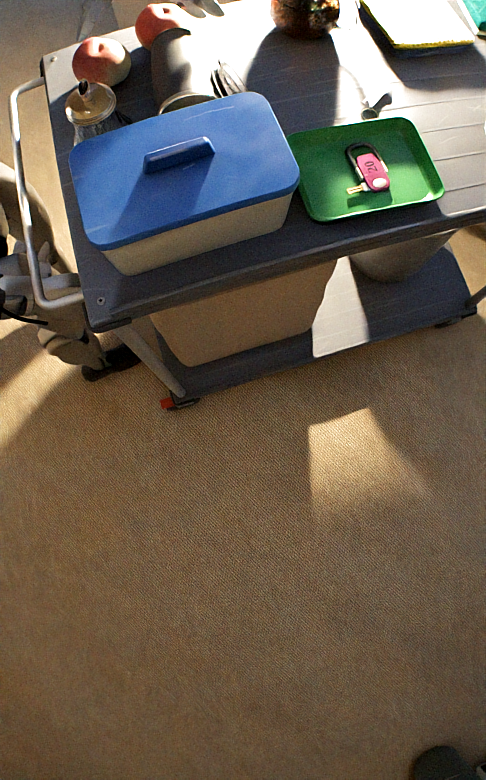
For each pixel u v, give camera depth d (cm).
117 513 139.6
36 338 147.6
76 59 59.0
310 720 130.0
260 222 61.7
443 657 132.9
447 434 143.5
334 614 135.3
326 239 61.4
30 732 127.9
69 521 139.1
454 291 132.8
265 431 143.5
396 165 62.9
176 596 136.0
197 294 60.9
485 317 149.3
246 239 61.3
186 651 133.4
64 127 64.3
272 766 127.4
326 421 144.0
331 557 138.0
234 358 129.5
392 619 135.0
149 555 137.8
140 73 65.9
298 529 139.2
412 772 126.5
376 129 63.3
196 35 61.3
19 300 65.7
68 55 66.8
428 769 118.2
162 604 135.6
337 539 138.8
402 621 134.9
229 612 135.4
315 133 61.9
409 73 66.2
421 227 60.5
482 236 153.7
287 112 64.6
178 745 128.4
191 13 58.1
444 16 64.4
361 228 61.7
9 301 64.5
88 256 61.0
